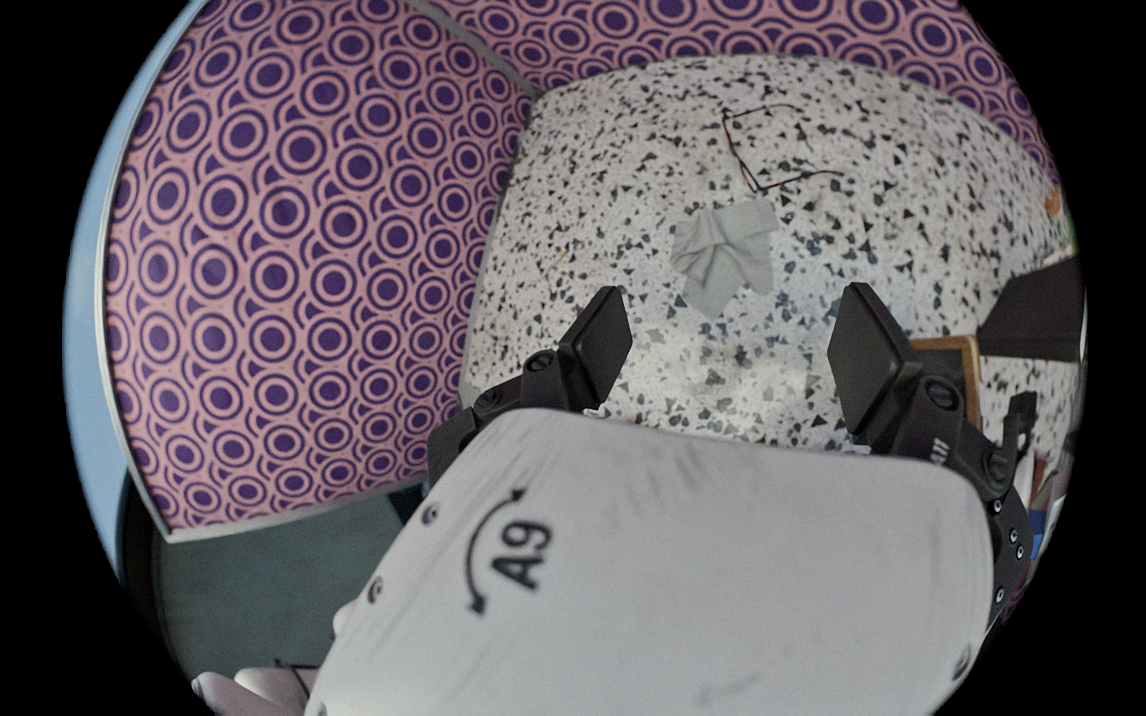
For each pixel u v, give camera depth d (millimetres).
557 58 418
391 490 572
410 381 580
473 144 506
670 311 384
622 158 423
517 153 588
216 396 215
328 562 1204
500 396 80
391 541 1698
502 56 422
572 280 486
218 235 177
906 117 130
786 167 270
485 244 644
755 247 307
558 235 506
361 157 335
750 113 287
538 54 410
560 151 506
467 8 271
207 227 155
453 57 362
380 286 460
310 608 793
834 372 64
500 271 605
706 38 272
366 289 436
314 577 1022
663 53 343
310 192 287
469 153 508
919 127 120
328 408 418
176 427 137
